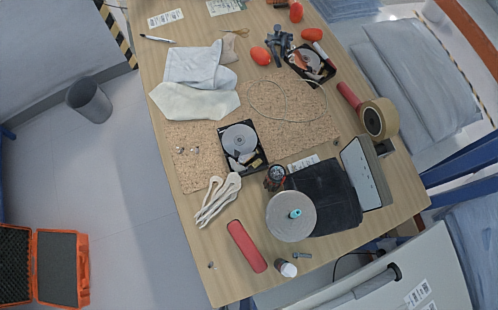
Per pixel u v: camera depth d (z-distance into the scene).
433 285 0.565
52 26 1.109
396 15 1.953
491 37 0.349
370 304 0.560
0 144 1.388
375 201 0.558
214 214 0.644
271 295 1.124
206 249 0.630
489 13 0.378
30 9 0.942
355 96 0.704
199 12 0.886
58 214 1.411
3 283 0.939
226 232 0.644
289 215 0.476
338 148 0.713
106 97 1.537
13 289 0.996
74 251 1.223
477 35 0.373
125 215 1.418
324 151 0.710
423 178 0.707
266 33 0.847
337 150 0.711
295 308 0.564
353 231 0.640
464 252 0.632
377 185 0.541
